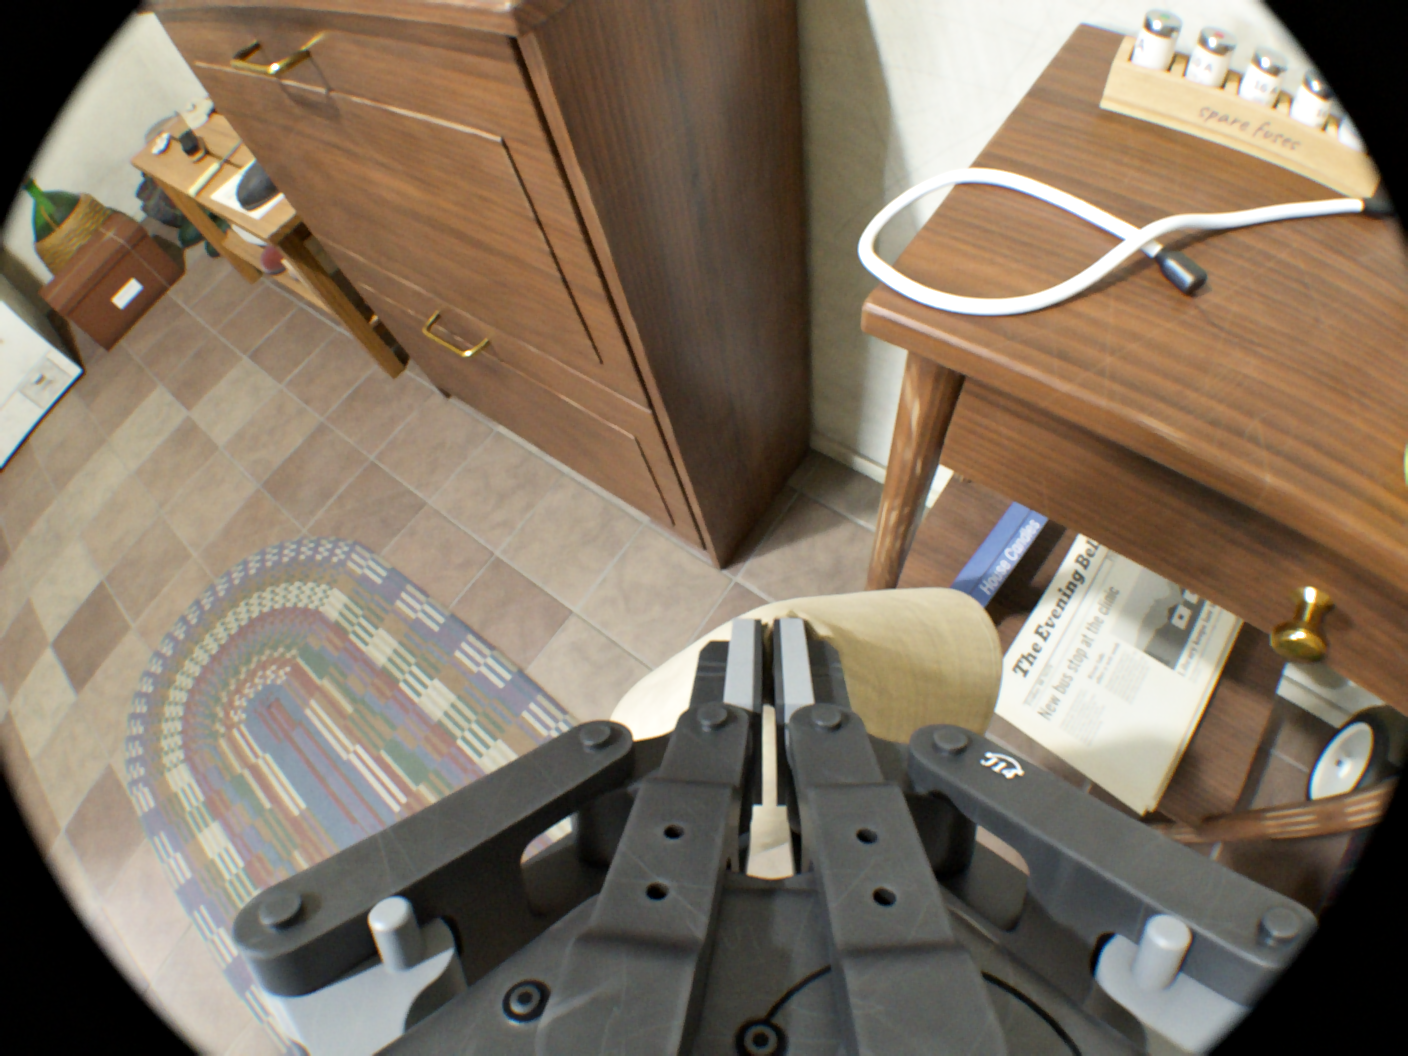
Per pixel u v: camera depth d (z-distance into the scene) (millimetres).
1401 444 236
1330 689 806
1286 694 867
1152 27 313
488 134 461
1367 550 227
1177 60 331
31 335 1527
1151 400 266
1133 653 719
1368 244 287
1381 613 257
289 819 1022
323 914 68
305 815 1021
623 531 1188
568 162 442
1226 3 348
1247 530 282
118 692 1193
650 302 582
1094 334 286
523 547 1204
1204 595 337
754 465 1000
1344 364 258
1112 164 336
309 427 1438
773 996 60
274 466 1401
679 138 506
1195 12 369
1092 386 274
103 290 1659
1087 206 314
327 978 66
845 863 69
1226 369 267
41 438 1626
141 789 1081
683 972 55
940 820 93
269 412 1485
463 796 89
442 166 539
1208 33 301
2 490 1566
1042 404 292
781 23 532
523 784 92
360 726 1082
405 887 73
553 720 1039
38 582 1374
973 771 90
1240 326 276
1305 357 263
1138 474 302
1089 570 773
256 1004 882
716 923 69
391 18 391
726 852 77
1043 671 728
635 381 671
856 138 640
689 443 782
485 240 609
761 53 532
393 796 1018
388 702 1096
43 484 1531
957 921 67
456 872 78
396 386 1450
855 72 580
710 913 64
